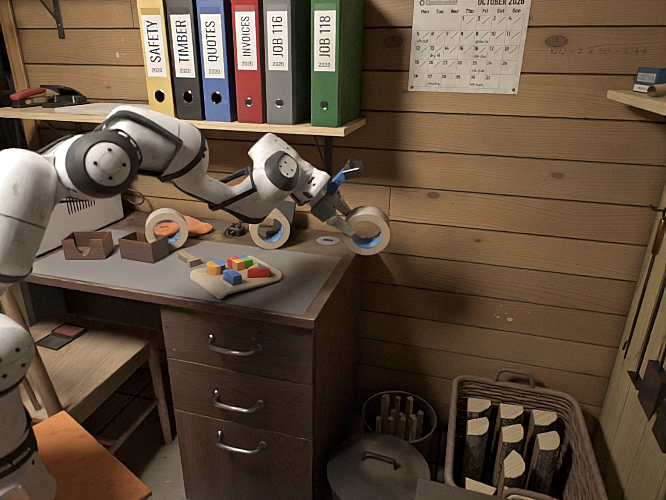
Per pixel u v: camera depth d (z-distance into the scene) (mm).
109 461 925
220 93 1285
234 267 1281
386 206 1538
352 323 1567
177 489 1527
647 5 1170
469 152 1408
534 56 1275
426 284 1595
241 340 1178
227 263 1306
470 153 1408
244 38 1214
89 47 1634
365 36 1375
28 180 721
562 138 1326
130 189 1737
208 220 1714
